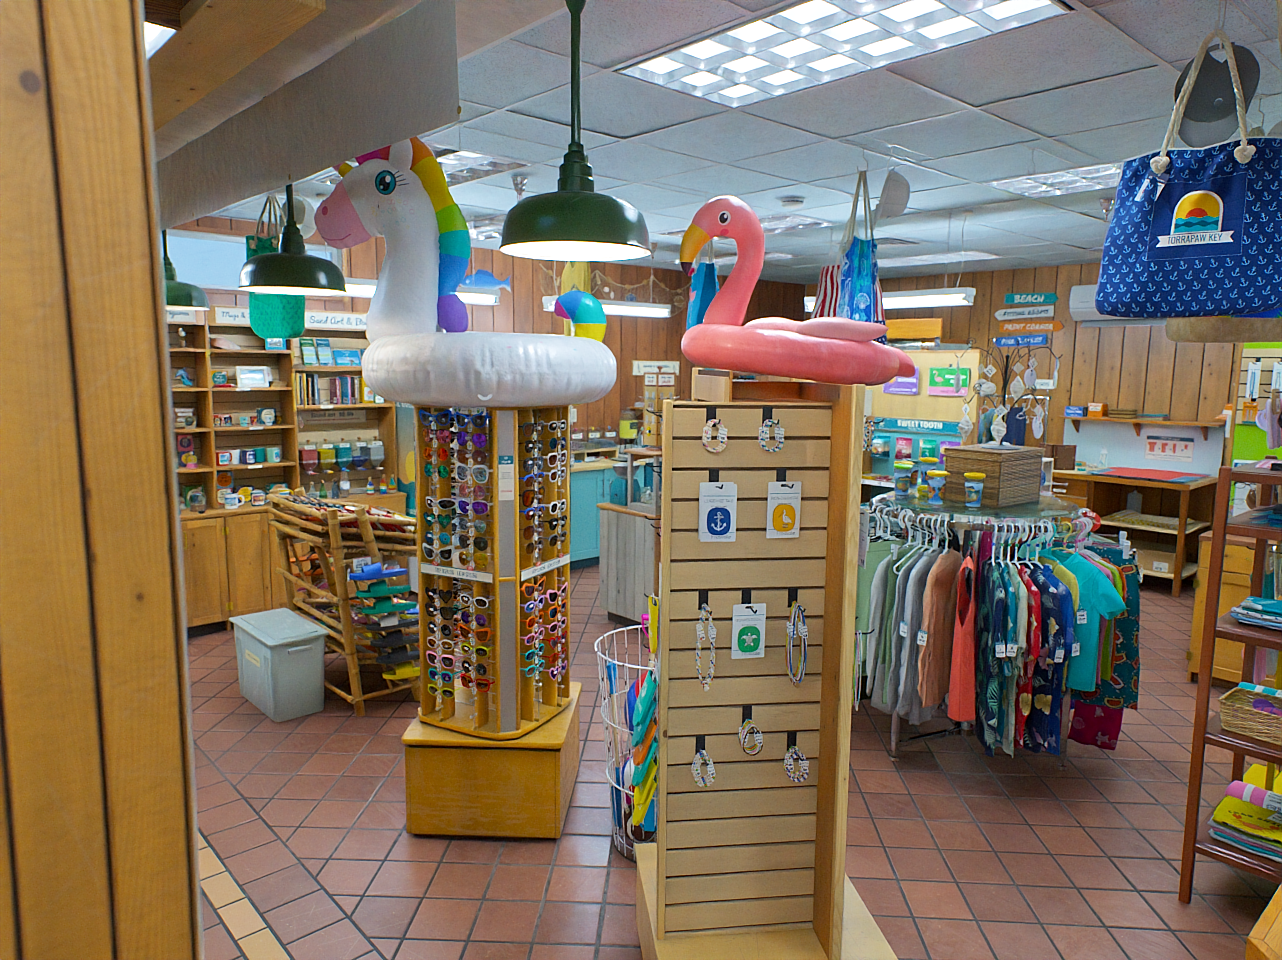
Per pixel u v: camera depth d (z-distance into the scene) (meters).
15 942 0.600
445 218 3.141
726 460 2.090
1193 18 2.322
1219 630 2.776
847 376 2.064
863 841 3.253
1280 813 2.937
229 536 5.566
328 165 2.356
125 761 0.632
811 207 5.088
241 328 5.863
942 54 2.587
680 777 2.186
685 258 2.108
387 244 3.145
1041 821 3.419
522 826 3.207
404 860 3.101
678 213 5.340
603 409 8.111
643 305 6.739
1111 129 3.386
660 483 7.936
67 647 0.599
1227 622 2.849
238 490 5.865
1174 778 3.799
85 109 0.574
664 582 2.107
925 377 6.296
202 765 3.807
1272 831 2.824
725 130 3.423
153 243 0.611
